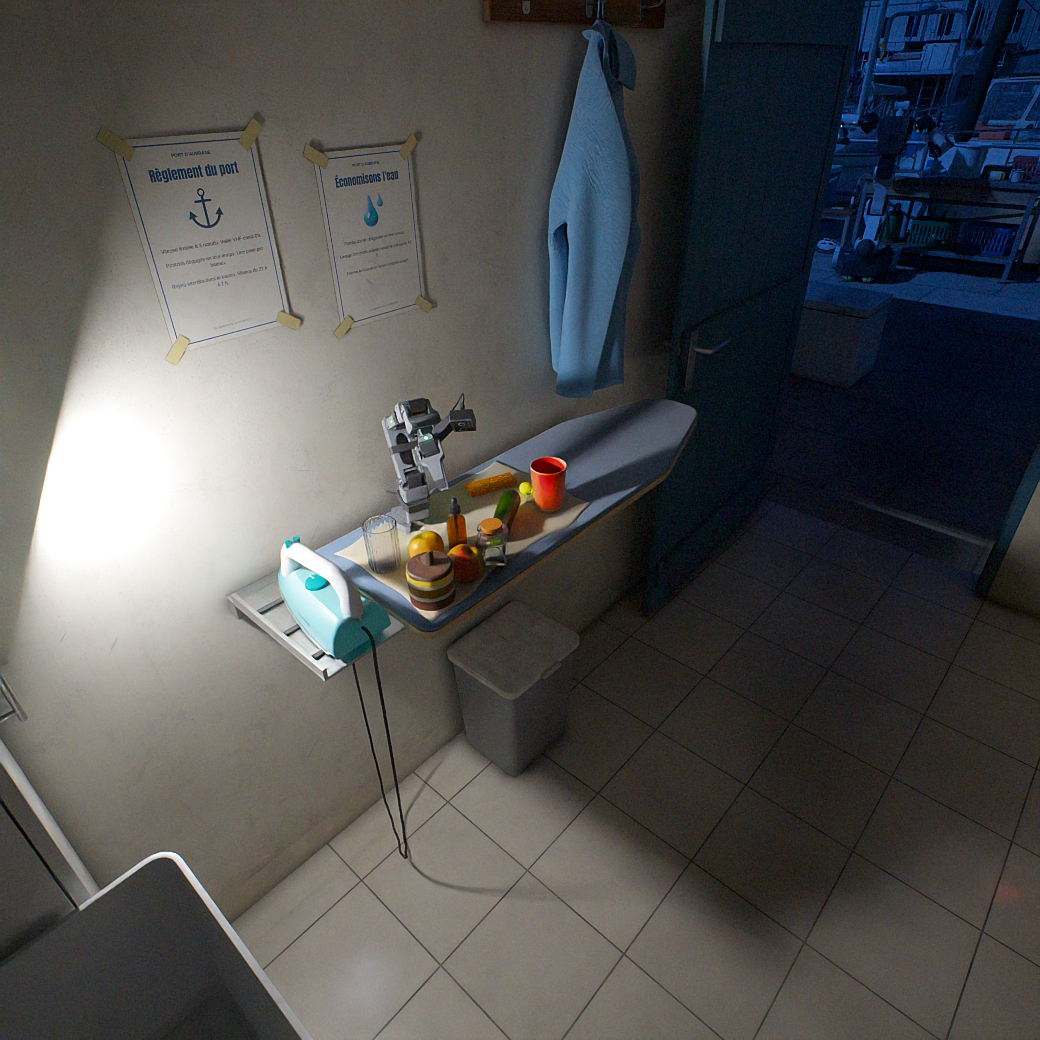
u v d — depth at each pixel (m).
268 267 1.150
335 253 1.232
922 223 6.641
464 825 1.869
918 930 1.617
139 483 1.120
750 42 1.698
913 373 4.522
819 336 4.306
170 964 0.977
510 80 1.385
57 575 1.076
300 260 1.189
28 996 0.829
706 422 2.348
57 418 0.998
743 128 1.851
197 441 1.167
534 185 1.538
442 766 2.030
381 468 1.499
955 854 1.770
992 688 2.236
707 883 1.722
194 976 1.017
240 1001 0.988
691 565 2.728
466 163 1.377
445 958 1.589
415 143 1.273
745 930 1.626
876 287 6.284
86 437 1.036
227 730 1.441
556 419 1.920
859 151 13.621
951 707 2.174
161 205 0.998
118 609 1.169
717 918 1.650
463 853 1.802
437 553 1.262
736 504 2.842
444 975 1.559
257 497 1.294
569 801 1.924
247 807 1.564
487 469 1.683
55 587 1.080
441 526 1.475
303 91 1.091
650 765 2.017
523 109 1.436
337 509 1.449
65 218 0.920
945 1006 1.486
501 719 1.864
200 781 1.436
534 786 1.967
